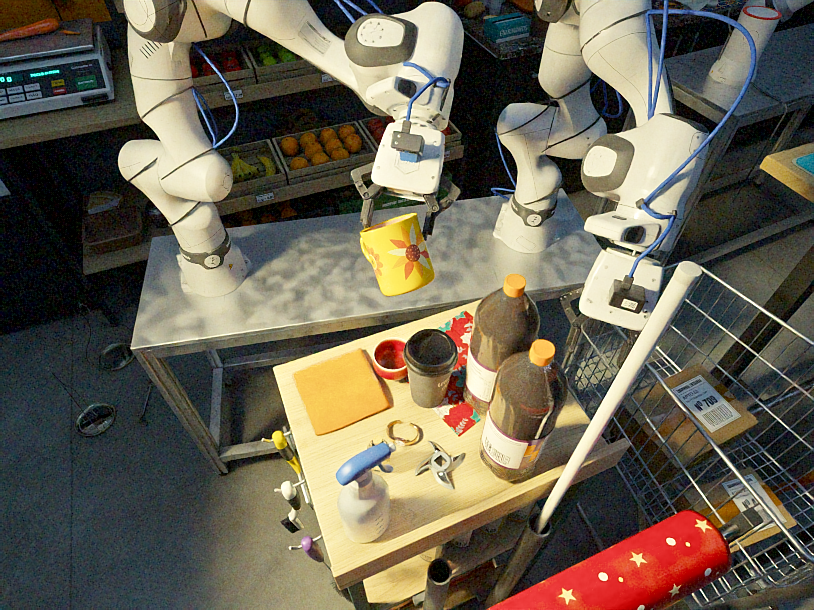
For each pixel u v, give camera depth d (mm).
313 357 1064
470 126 2372
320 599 1530
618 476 1782
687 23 2206
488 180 2436
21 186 1665
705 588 1553
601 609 582
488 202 1580
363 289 1337
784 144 2689
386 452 686
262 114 2366
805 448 1853
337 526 841
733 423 1225
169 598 1531
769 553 1470
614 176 732
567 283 1353
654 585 600
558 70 1076
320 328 1291
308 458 918
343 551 816
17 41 1679
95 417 1925
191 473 1784
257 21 830
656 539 636
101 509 1702
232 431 1890
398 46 748
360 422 966
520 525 1200
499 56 1977
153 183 1082
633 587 596
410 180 750
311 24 874
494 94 2105
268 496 1732
